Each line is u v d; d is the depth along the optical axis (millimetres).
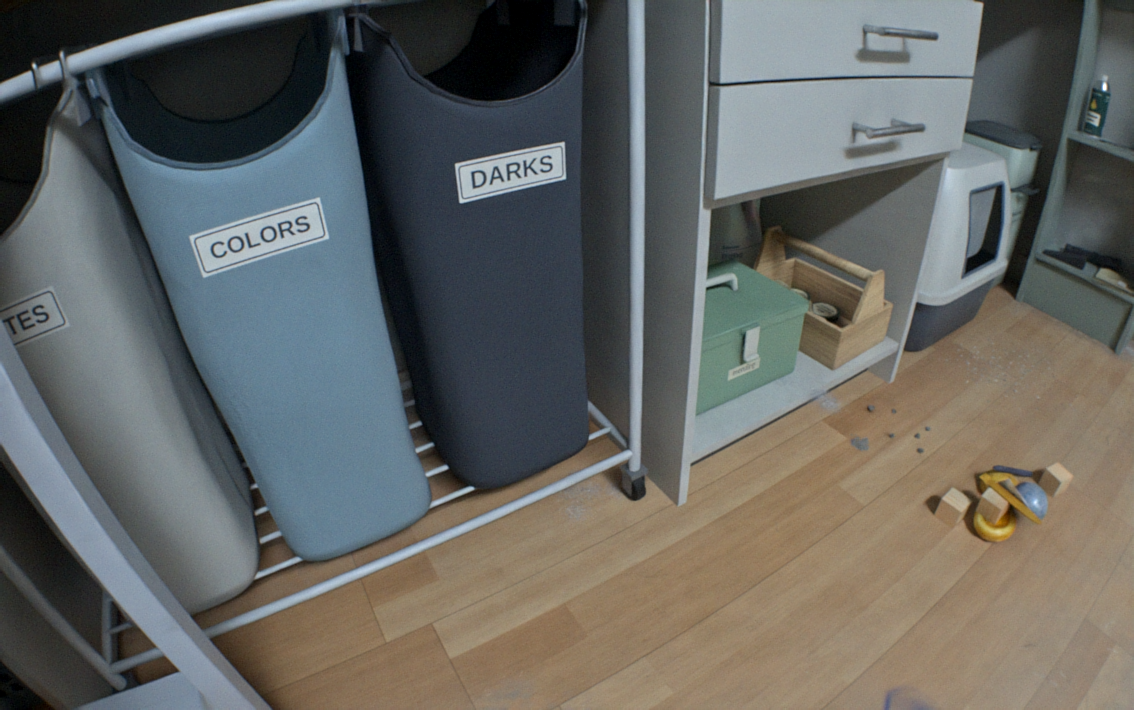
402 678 704
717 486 974
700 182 644
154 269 612
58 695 487
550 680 704
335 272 565
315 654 726
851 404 1132
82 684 553
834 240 1188
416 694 686
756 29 555
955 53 757
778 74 600
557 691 691
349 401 641
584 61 749
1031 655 655
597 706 673
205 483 619
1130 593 697
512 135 586
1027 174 1327
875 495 932
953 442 1023
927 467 976
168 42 358
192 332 530
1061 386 1142
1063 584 738
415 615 785
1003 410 1089
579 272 739
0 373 261
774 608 775
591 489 980
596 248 895
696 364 791
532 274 694
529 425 816
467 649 742
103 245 454
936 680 654
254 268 511
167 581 613
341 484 693
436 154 563
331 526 715
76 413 470
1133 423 1019
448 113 541
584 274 956
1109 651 629
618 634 757
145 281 572
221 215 469
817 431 1073
